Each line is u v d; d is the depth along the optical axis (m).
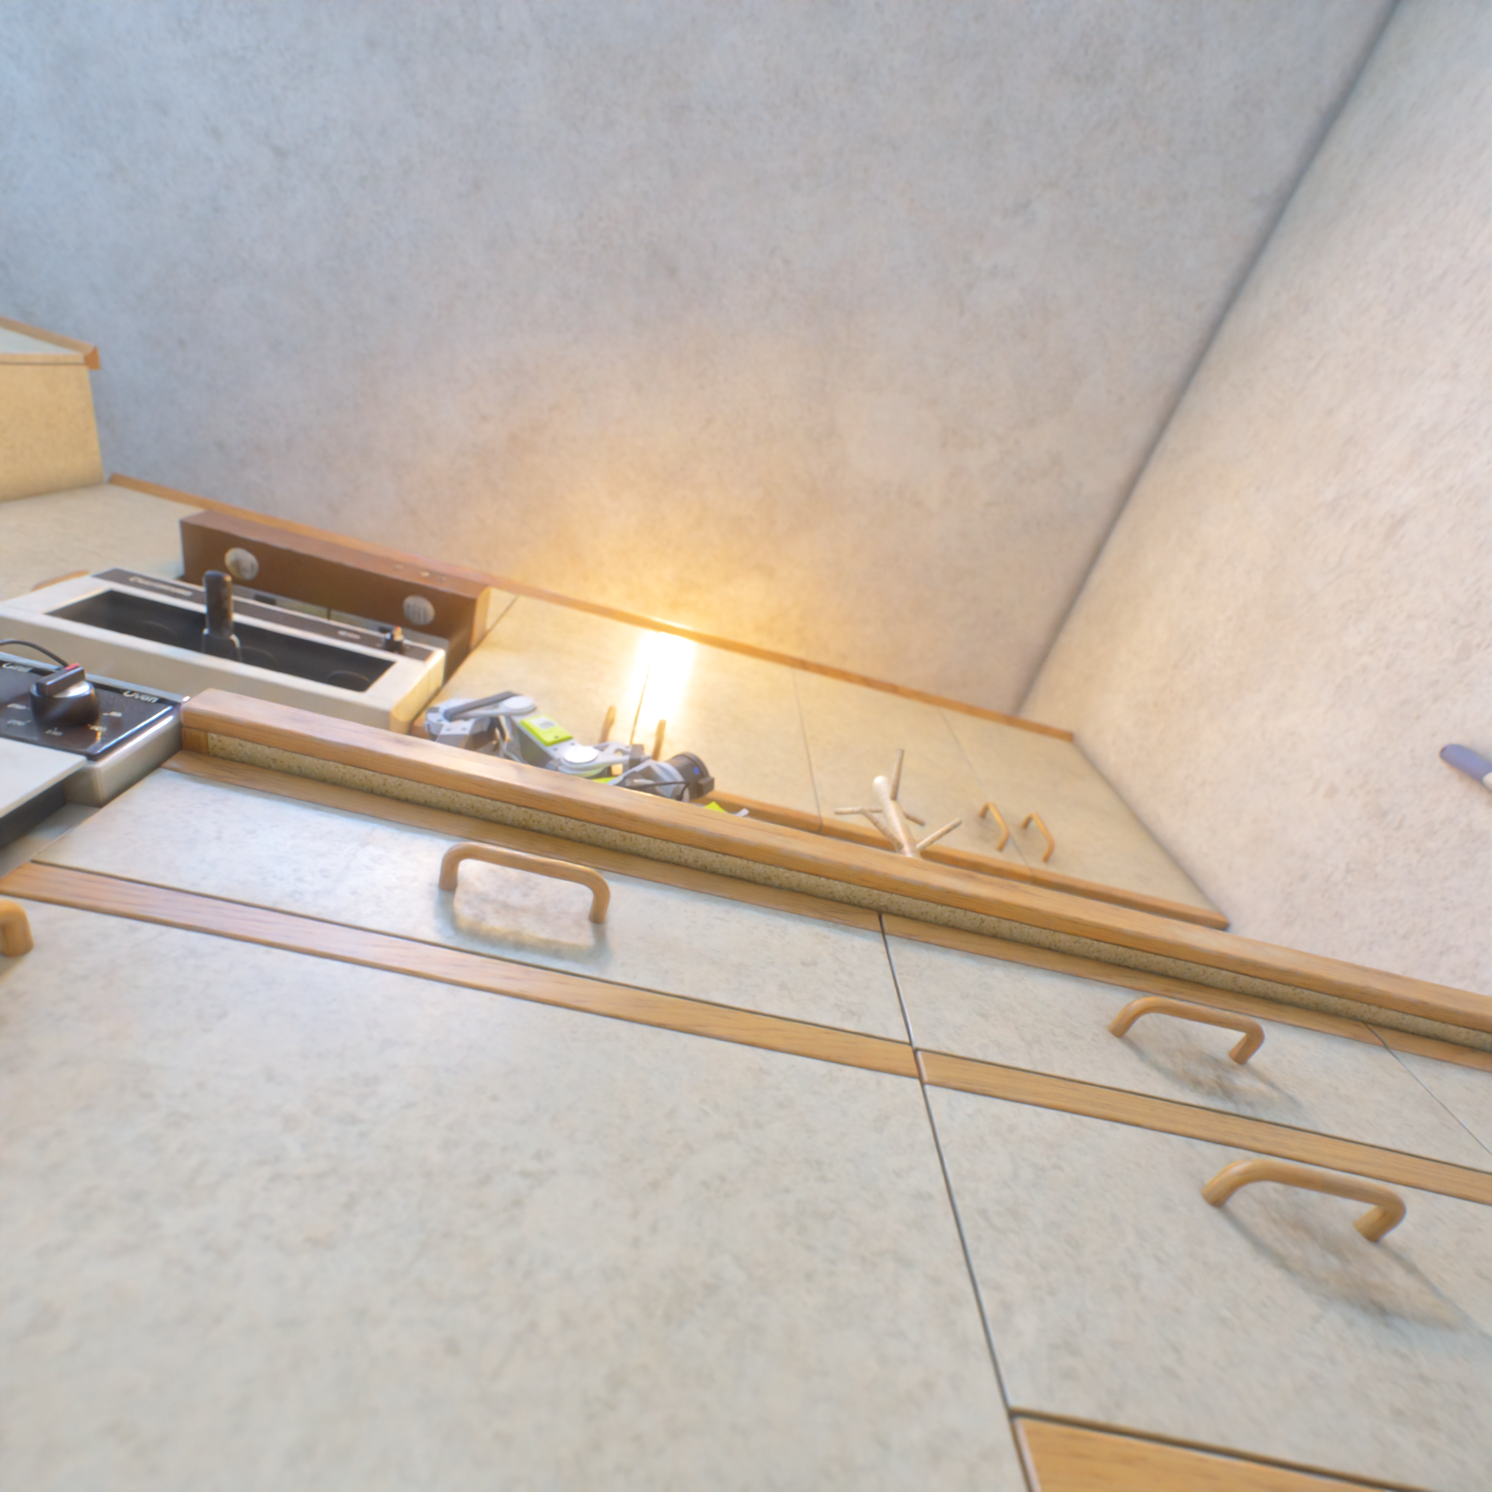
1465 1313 0.479
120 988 0.415
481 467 2.031
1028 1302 0.403
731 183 1.725
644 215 1.756
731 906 0.621
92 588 1.162
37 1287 0.303
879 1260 0.400
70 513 1.529
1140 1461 0.354
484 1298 0.336
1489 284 1.233
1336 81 1.643
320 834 0.561
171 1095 0.375
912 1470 0.327
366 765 0.606
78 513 1.539
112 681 0.592
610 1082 0.448
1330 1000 0.719
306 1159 0.366
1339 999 0.719
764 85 1.644
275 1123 0.376
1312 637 1.365
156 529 1.578
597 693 1.484
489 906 0.546
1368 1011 0.725
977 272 1.801
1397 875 1.123
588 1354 0.329
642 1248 0.372
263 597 1.440
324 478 2.051
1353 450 1.385
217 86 1.668
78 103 1.690
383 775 0.612
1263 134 1.681
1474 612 1.115
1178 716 1.649
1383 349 1.384
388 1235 0.347
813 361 1.897
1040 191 1.726
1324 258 1.582
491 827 0.620
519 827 0.635
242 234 1.790
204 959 0.444
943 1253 0.413
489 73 1.644
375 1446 0.288
